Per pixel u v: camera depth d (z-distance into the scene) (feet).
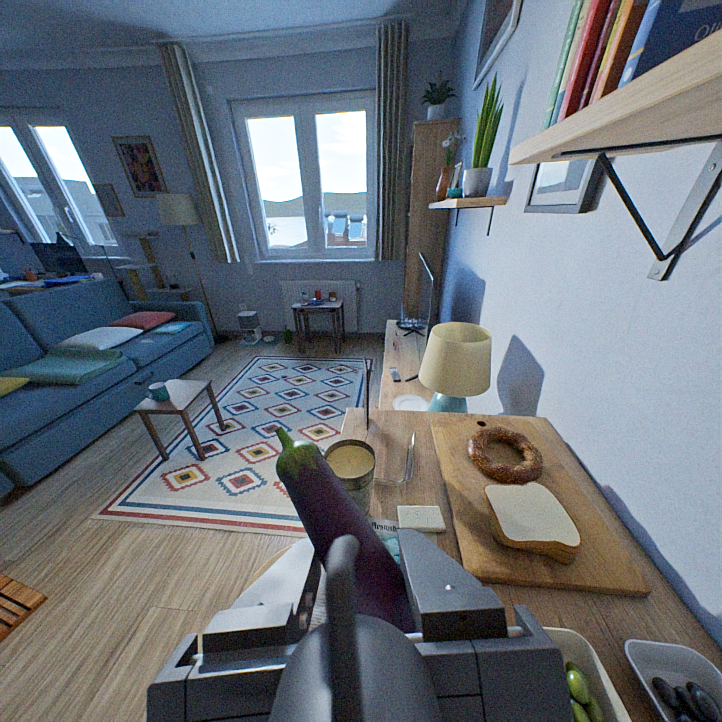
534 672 0.344
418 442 2.182
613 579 1.322
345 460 1.502
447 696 0.344
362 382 8.717
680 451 1.325
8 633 3.799
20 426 5.370
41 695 3.331
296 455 0.601
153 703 0.351
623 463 1.625
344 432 2.308
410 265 7.972
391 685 0.278
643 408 1.510
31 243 11.121
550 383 2.364
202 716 0.349
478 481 1.788
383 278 10.696
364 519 0.616
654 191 1.511
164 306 10.041
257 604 0.434
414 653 0.334
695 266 1.294
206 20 7.159
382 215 9.234
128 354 7.724
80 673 3.445
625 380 1.625
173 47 7.905
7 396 6.055
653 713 1.043
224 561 4.377
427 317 4.685
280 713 0.279
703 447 1.236
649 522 1.469
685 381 1.311
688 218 1.317
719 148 1.225
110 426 6.988
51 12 7.090
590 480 1.846
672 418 1.363
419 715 0.267
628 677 1.110
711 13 0.825
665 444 1.392
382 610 0.544
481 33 4.777
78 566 4.437
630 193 1.657
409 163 8.885
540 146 1.207
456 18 7.114
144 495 5.448
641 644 1.115
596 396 1.841
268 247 10.846
